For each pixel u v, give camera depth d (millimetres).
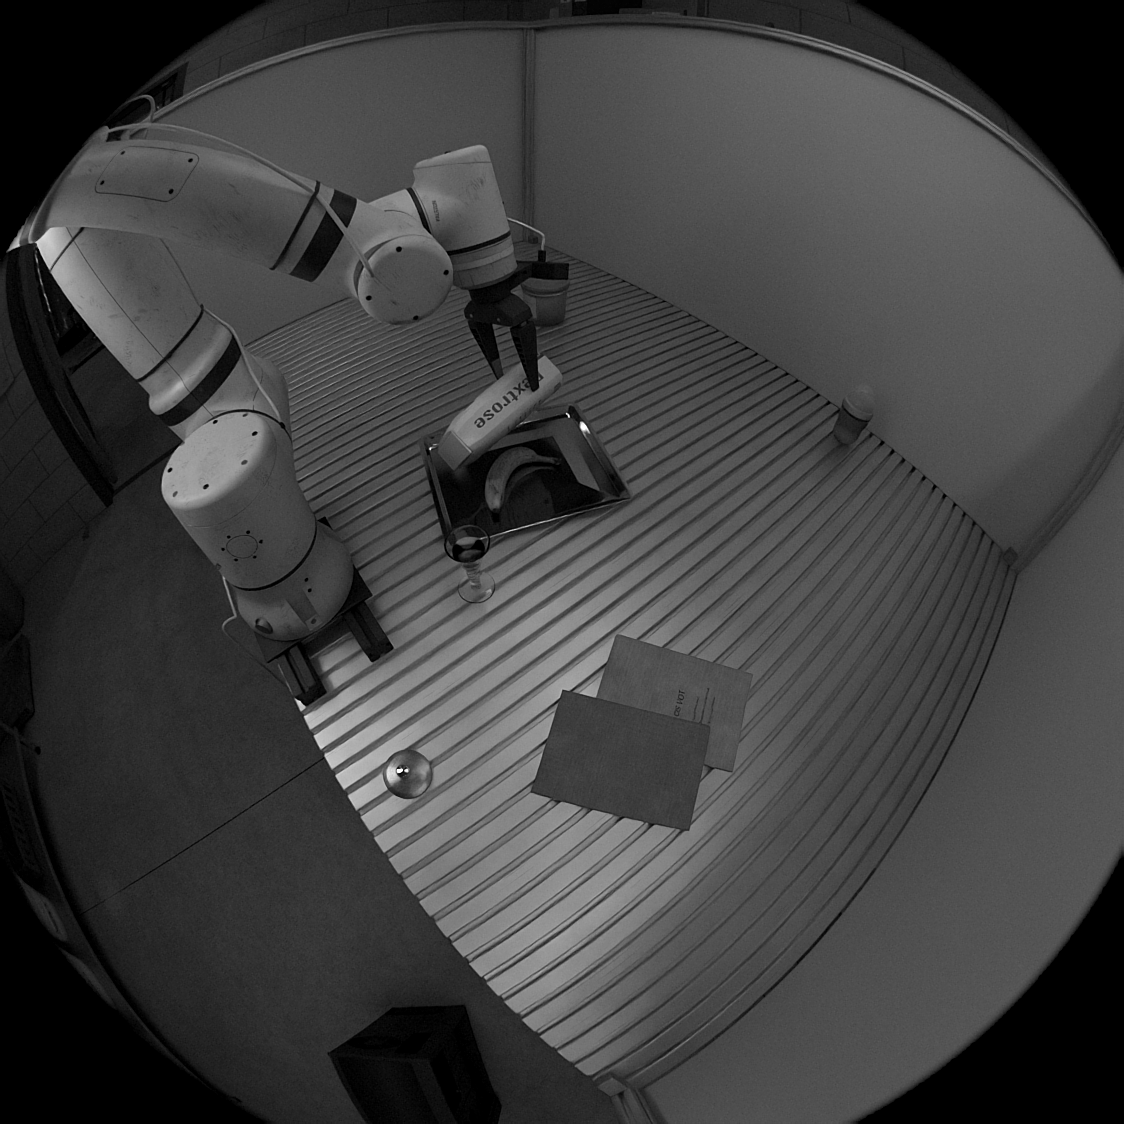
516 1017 893
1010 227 448
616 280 1406
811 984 374
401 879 1105
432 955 987
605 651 710
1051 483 661
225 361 507
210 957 848
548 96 1087
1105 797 156
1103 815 141
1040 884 177
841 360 998
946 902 304
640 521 847
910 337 814
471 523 834
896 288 774
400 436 959
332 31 921
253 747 1275
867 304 856
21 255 552
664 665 689
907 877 421
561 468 907
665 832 565
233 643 1468
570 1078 770
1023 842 256
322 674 674
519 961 467
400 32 692
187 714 1306
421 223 495
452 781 609
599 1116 670
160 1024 527
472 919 495
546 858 546
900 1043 153
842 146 641
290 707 1361
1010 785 360
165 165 203
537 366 708
